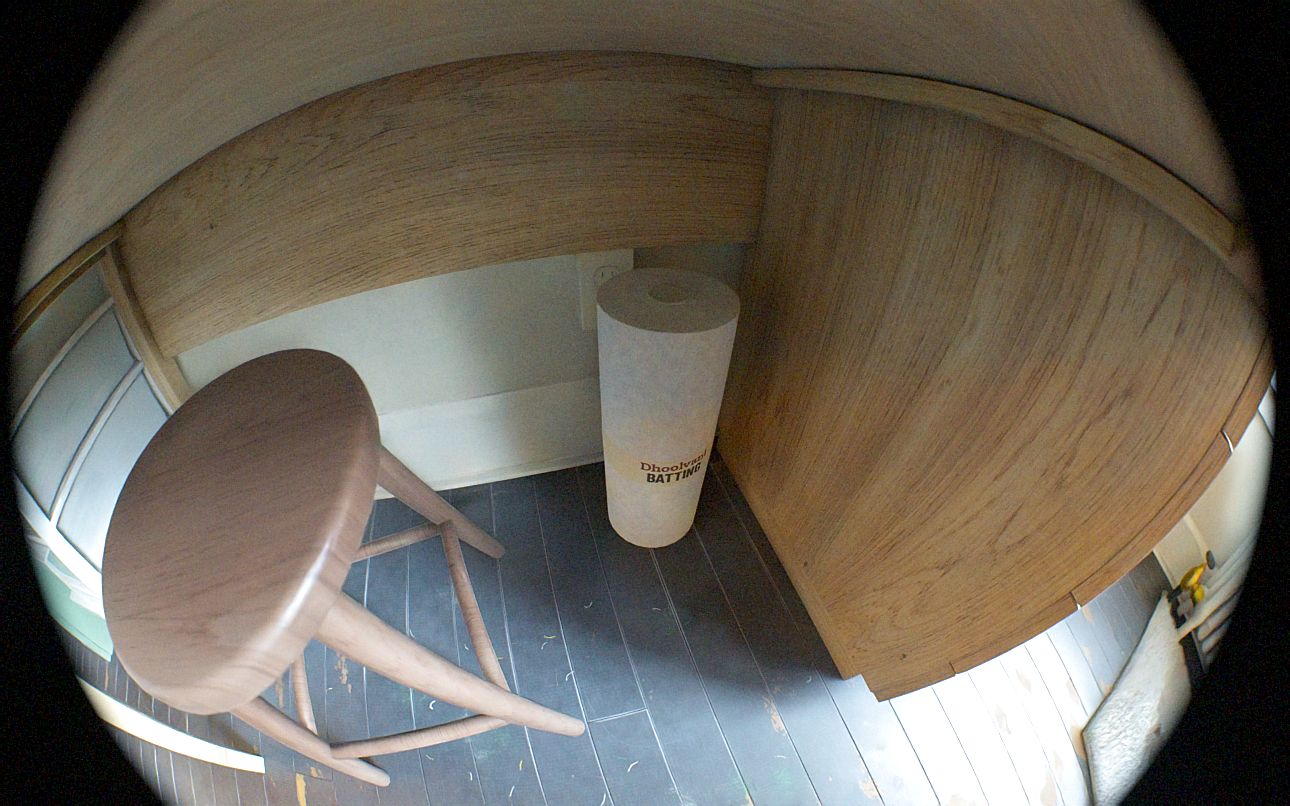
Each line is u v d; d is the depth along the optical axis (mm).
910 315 281
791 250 424
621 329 359
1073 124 79
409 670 170
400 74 244
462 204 355
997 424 208
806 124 335
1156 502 72
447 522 411
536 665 441
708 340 356
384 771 263
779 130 379
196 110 72
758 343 539
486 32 172
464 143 315
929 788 234
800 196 383
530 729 367
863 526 371
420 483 362
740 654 461
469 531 465
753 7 128
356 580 495
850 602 394
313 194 280
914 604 292
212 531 111
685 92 343
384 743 217
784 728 367
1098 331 119
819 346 412
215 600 85
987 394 216
